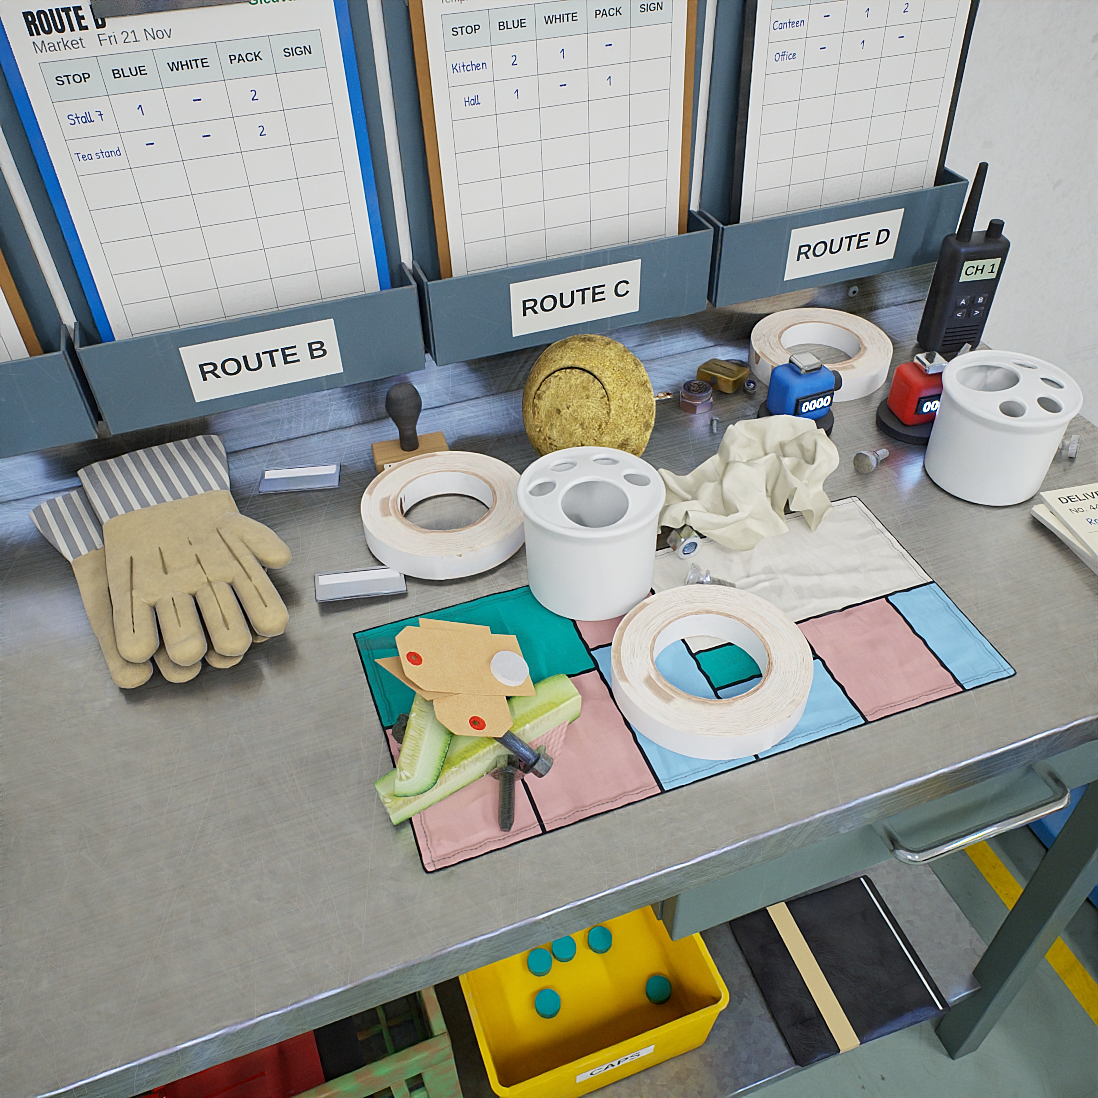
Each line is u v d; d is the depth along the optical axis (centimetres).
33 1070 49.2
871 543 76.7
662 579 74.2
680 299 89.1
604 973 119.3
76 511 78.9
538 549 68.2
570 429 77.3
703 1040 111.5
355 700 66.2
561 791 60.6
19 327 73.0
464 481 80.9
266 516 80.6
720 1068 111.5
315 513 80.7
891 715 64.4
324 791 61.0
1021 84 93.4
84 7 62.9
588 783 60.9
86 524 77.6
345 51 69.8
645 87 78.8
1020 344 117.3
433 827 58.9
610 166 81.7
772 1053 112.6
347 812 59.9
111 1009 51.4
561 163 80.0
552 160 79.6
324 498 82.1
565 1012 116.0
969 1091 126.1
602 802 59.9
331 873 56.9
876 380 91.4
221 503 77.0
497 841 58.1
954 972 119.0
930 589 72.8
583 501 74.9
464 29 71.5
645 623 67.5
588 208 83.2
